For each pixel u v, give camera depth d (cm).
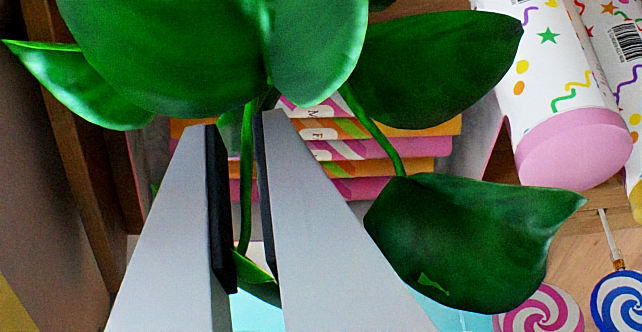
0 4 38.9
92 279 60.9
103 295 65.1
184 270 11.5
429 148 51.2
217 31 11.4
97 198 48.1
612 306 52.7
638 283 54.5
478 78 19.3
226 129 17.4
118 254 54.8
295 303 10.9
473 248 15.9
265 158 13.4
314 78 12.4
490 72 19.5
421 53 18.4
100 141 50.6
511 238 16.2
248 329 199.4
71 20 10.3
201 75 11.4
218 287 11.8
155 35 10.8
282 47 12.3
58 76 14.2
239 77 12.0
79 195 46.9
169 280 11.4
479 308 15.7
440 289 15.6
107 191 52.2
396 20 18.1
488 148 51.6
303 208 12.4
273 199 12.6
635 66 39.9
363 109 17.4
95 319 59.7
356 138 49.3
